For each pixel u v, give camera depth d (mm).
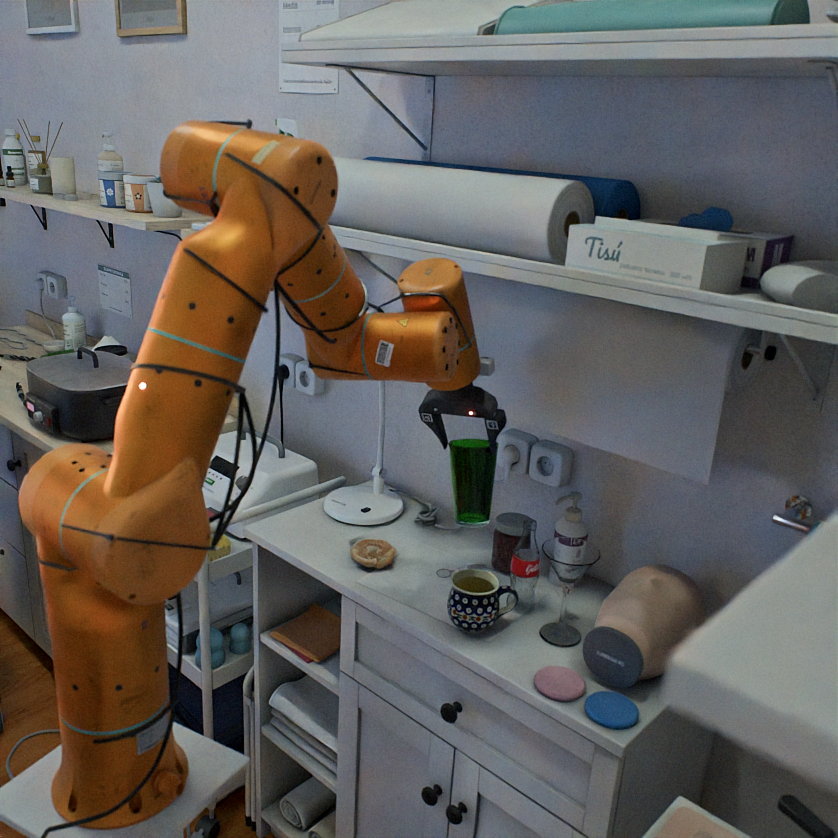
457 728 1431
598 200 1325
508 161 1589
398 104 1746
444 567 1640
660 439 1319
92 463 883
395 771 1590
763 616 277
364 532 1764
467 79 1614
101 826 956
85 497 838
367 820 1690
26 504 893
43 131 2859
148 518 807
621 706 1254
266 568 1815
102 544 799
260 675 1891
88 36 2531
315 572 1614
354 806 1699
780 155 1254
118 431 837
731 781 1537
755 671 248
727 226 1257
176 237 2430
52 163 2537
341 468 2129
